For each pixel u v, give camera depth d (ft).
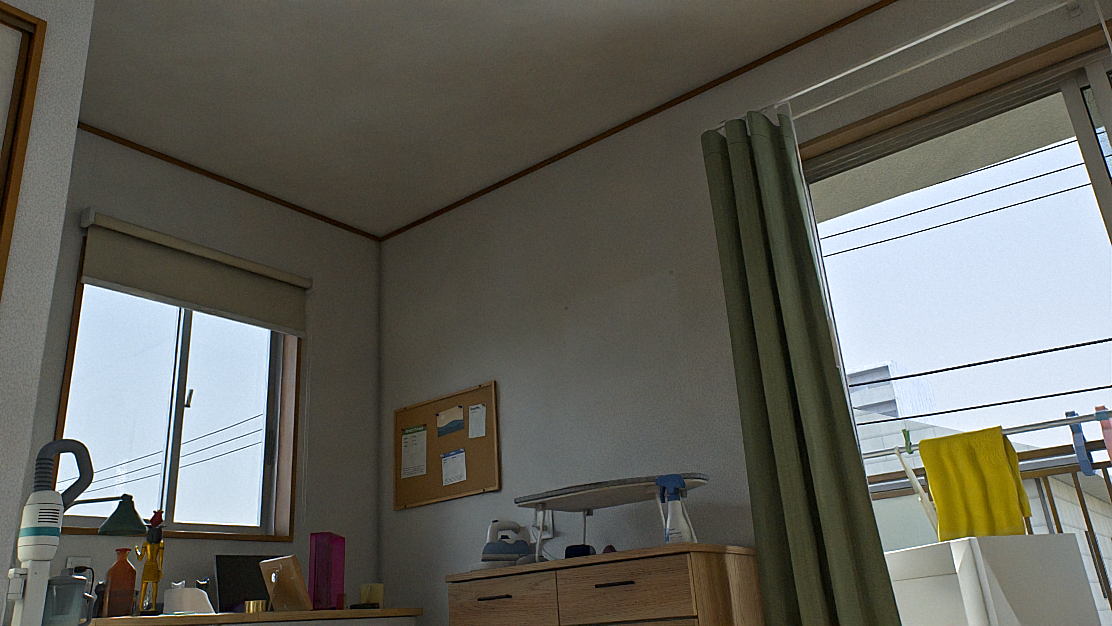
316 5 8.666
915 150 12.526
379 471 12.337
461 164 11.699
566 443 10.380
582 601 8.043
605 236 10.783
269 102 10.118
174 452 10.358
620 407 10.018
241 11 8.681
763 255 8.462
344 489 11.783
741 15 9.239
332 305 12.503
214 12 8.672
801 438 8.105
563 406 10.545
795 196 8.860
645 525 9.439
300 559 10.962
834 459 7.791
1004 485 10.548
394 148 11.215
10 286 6.214
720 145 9.141
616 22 9.202
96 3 8.463
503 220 11.999
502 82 10.048
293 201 12.346
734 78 10.143
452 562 11.055
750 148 9.240
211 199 11.391
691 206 10.081
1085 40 7.896
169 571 9.641
